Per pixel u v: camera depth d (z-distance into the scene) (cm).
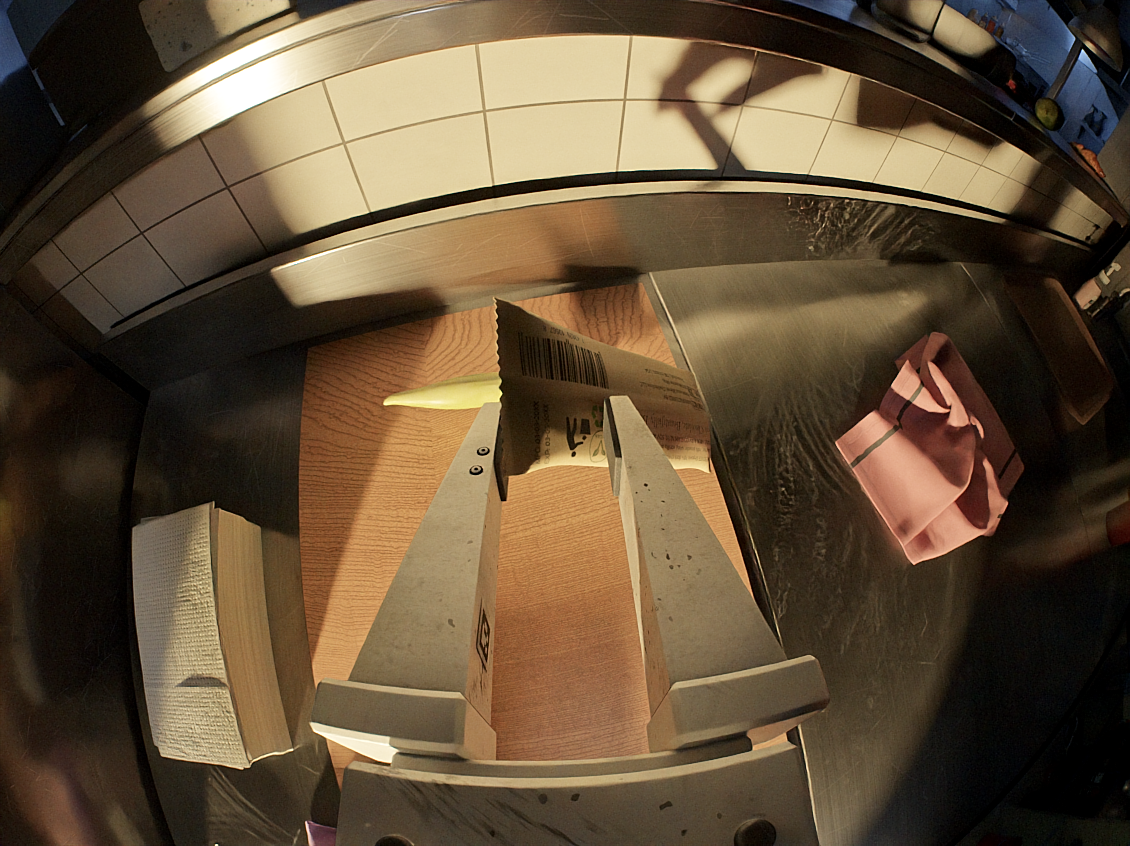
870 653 25.4
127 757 16.0
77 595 18.9
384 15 13.9
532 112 26.7
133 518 28.5
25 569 13.4
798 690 6.1
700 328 38.1
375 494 30.9
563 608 27.8
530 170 31.7
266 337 35.1
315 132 23.0
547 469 32.1
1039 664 21.6
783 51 18.6
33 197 9.9
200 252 27.4
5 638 8.6
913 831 16.7
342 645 25.9
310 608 26.8
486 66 22.5
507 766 6.0
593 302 39.0
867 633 26.2
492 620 10.4
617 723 24.2
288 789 20.0
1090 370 39.6
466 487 11.7
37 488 17.0
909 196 38.6
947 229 39.2
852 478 31.9
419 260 33.0
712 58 23.8
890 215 36.6
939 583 27.4
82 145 11.2
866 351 37.8
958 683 22.9
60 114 11.5
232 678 19.2
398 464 32.0
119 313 27.8
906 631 25.9
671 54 23.4
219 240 27.4
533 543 29.7
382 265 32.2
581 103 26.7
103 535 24.7
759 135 31.0
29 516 15.4
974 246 43.0
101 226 19.4
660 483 11.6
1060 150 20.8
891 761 20.8
